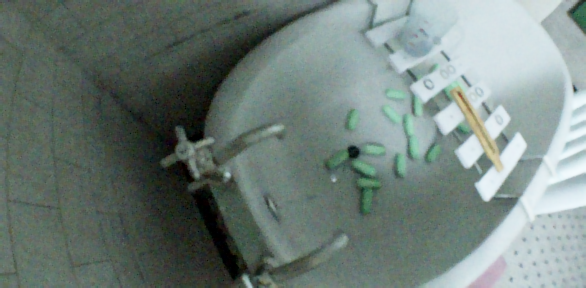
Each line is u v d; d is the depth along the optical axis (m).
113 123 0.451
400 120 0.826
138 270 0.294
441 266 0.328
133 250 0.312
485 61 0.914
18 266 0.110
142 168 0.504
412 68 0.961
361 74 0.870
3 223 0.115
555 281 0.616
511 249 0.742
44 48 0.266
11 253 0.109
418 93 0.504
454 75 0.529
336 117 0.859
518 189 0.380
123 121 0.507
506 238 0.311
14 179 0.150
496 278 0.684
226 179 0.360
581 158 0.290
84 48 0.346
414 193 0.738
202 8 0.439
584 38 0.858
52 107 0.258
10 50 0.184
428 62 0.980
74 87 0.337
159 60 0.492
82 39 0.329
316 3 0.597
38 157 0.199
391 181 0.763
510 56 0.791
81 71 0.379
